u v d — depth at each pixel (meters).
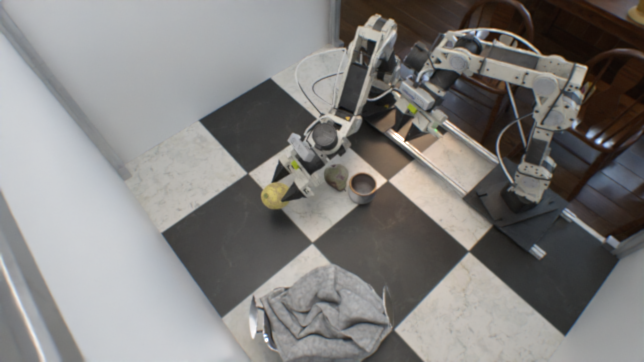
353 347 0.836
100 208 0.420
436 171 1.182
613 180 2.081
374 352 0.924
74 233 0.253
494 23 1.591
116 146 1.151
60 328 0.070
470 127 2.276
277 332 0.874
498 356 0.918
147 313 0.288
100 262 0.264
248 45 1.251
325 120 0.993
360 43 0.964
